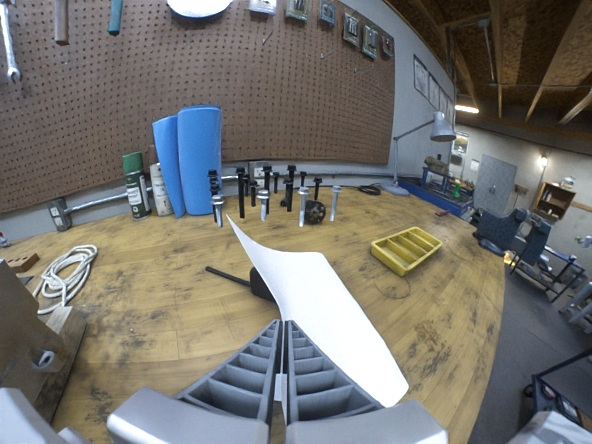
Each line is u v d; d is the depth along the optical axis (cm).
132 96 28.3
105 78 20.2
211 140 37.8
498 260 29.2
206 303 21.0
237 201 54.4
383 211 55.3
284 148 59.4
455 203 63.3
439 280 25.6
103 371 7.6
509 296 95.1
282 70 45.1
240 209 31.7
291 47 41.2
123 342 11.9
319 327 15.1
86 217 34.9
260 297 22.8
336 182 79.0
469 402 6.2
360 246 36.0
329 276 22.1
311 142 62.6
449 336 14.9
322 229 41.6
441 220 53.7
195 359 13.6
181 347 14.5
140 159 34.9
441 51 126.0
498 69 68.9
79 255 20.9
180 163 38.4
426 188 84.7
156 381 9.7
